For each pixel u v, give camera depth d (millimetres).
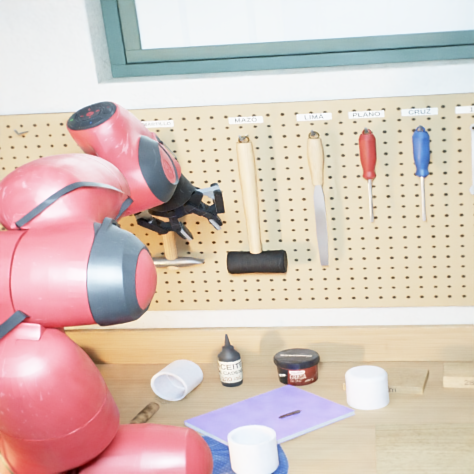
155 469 1078
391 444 1654
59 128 1933
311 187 1909
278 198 1926
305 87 1855
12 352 899
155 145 1304
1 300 897
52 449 971
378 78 1831
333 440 1703
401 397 1851
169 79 1900
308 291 1991
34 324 910
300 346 2031
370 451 1657
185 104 1898
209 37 1952
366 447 1672
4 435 971
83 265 893
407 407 1809
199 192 1486
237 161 1910
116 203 1030
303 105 1852
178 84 1885
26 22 1881
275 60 1943
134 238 933
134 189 1267
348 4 1894
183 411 1855
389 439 1672
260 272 1923
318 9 1905
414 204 1895
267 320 2045
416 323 2003
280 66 1946
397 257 1939
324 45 1916
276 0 1909
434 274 1942
